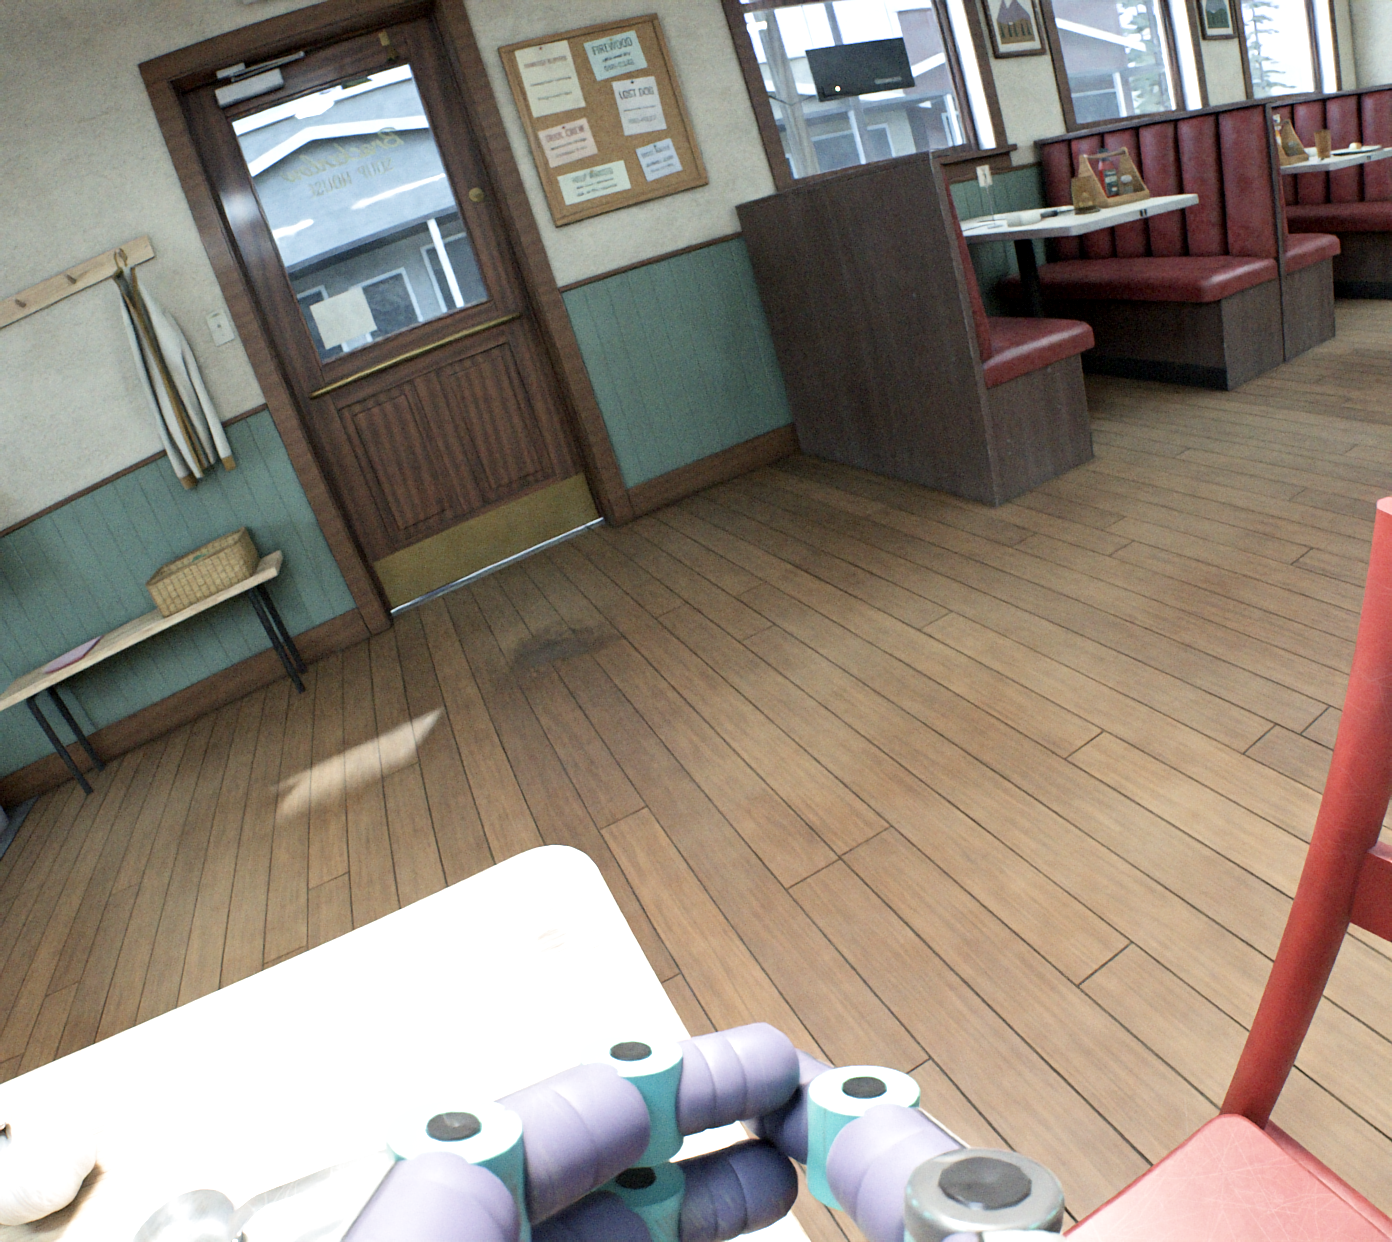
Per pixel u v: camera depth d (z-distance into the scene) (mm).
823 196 2416
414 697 2364
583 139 2672
